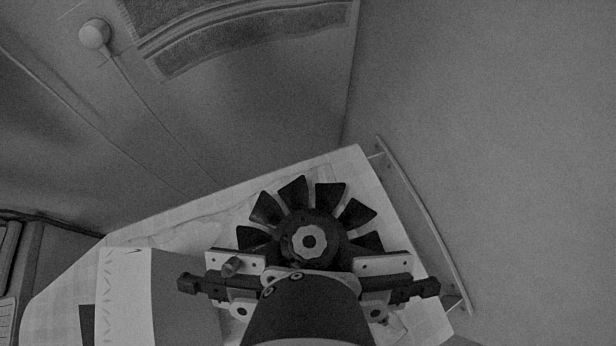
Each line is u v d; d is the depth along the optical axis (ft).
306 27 0.635
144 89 0.725
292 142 1.680
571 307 0.206
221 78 0.916
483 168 0.534
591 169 0.179
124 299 0.294
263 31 0.608
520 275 0.404
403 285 0.335
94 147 0.765
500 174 0.467
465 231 0.687
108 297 0.287
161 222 0.768
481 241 0.598
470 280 0.680
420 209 0.950
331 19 0.668
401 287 0.330
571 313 0.202
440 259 0.858
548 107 0.254
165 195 1.535
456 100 0.560
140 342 0.246
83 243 1.147
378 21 0.745
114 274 0.323
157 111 0.871
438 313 0.567
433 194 0.859
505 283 0.471
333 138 1.875
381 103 1.037
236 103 1.104
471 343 2.221
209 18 0.475
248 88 1.049
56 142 0.555
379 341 0.536
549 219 0.302
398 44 0.709
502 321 0.465
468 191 0.631
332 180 0.868
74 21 0.282
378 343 0.532
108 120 0.714
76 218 1.082
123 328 0.254
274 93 1.160
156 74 0.543
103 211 1.242
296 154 1.868
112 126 0.757
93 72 0.485
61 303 0.448
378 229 0.760
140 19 0.355
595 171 0.170
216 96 0.997
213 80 0.903
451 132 0.638
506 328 0.438
